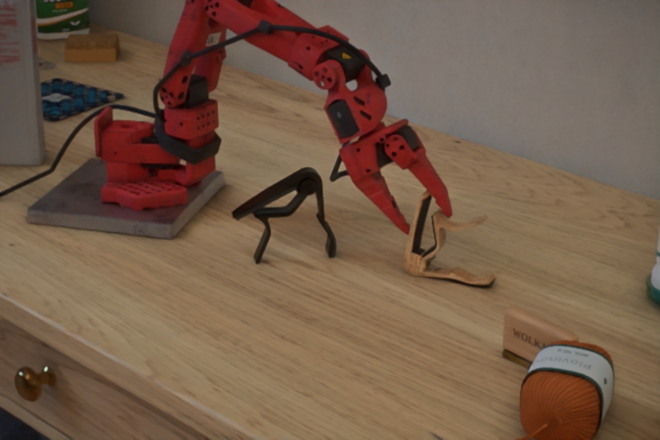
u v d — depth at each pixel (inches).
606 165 63.70
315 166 64.93
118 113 71.77
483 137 68.47
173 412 46.45
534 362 43.85
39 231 58.01
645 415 44.75
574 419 41.88
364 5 71.81
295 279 53.89
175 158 58.98
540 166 65.01
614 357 48.26
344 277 54.06
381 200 53.60
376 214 59.75
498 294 52.73
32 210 58.49
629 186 63.10
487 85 67.43
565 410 41.86
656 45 60.17
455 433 43.76
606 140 63.34
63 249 56.37
